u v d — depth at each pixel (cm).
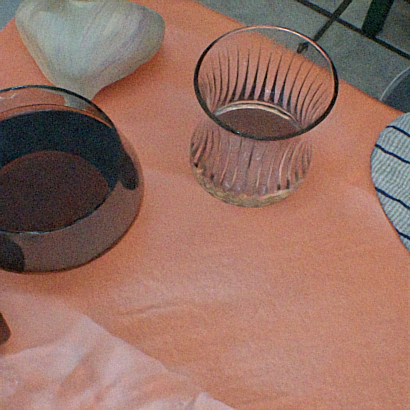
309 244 46.3
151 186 47.3
